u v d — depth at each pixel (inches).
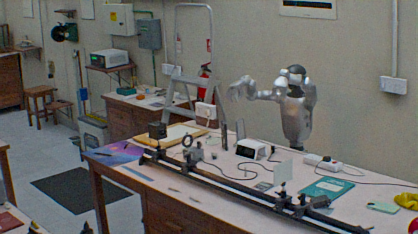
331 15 140.26
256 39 162.98
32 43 288.86
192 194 108.43
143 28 197.81
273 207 94.42
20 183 207.24
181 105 183.03
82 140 223.53
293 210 93.52
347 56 139.79
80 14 240.22
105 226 139.28
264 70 163.55
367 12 131.83
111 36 222.96
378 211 95.98
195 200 105.01
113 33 214.09
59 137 260.52
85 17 236.87
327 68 145.69
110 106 199.53
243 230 93.34
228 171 118.73
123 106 192.49
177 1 186.56
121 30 209.19
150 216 117.99
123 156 130.80
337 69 143.25
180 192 109.63
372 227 90.13
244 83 135.09
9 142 256.96
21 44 296.78
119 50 216.06
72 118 269.67
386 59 131.01
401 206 96.96
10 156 237.66
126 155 131.36
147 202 117.48
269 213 98.66
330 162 115.81
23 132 271.39
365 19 132.81
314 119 153.35
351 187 106.42
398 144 133.94
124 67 210.62
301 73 134.66
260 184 109.98
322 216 88.96
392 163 136.57
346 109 144.07
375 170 141.19
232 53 172.21
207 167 121.59
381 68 132.75
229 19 169.58
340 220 94.04
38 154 238.64
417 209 94.13
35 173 216.88
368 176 111.21
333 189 105.38
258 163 121.52
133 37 211.90
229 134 142.30
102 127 207.88
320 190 105.39
